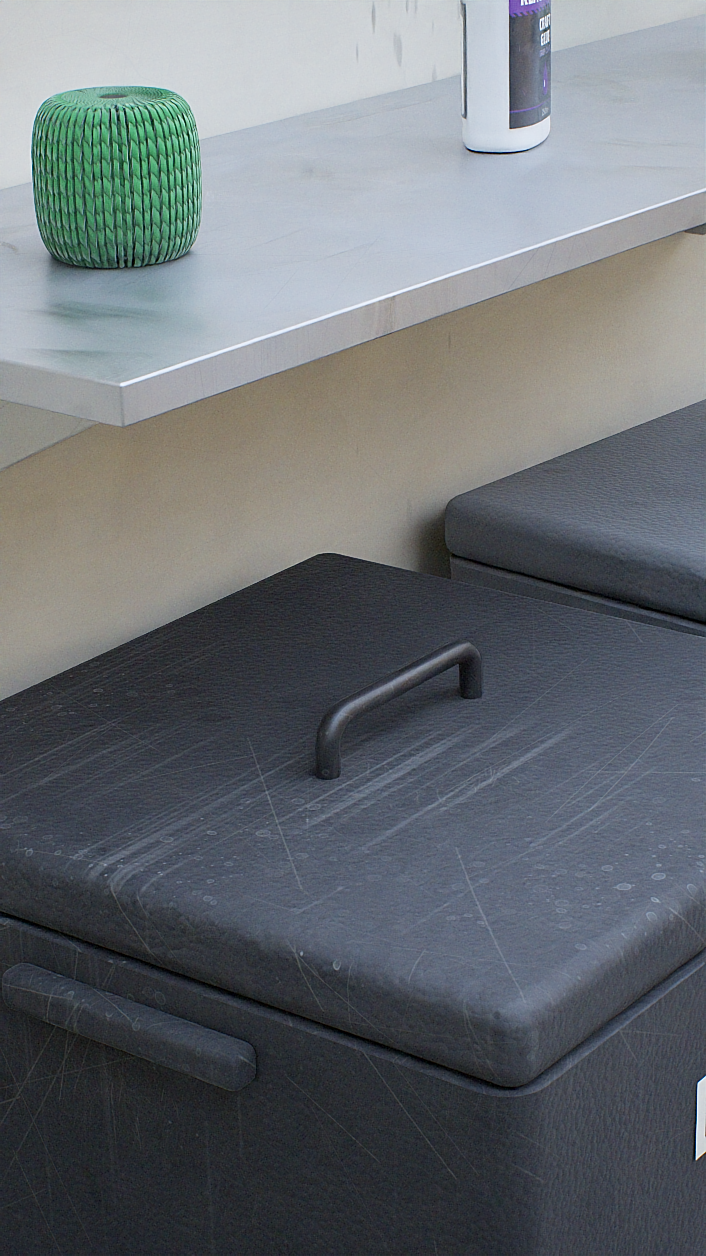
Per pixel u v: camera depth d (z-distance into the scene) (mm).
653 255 1900
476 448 1783
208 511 1587
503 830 1261
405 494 1733
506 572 1699
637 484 1725
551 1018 1121
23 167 1415
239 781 1318
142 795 1306
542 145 1473
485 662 1453
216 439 1579
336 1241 1206
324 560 1608
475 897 1198
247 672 1448
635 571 1623
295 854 1242
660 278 1913
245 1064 1191
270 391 1608
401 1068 1147
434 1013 1127
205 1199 1250
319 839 1256
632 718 1378
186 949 1205
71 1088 1283
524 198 1352
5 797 1308
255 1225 1235
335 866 1230
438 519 1766
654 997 1194
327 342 1155
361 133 1516
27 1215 1335
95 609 1528
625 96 1601
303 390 1631
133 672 1452
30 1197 1329
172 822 1277
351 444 1679
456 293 1219
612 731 1364
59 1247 1327
